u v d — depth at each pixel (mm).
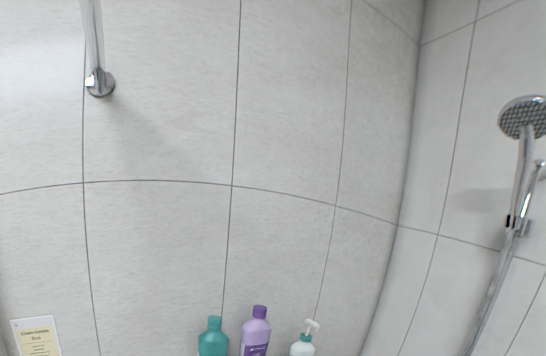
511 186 278
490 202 334
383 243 643
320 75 355
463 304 468
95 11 131
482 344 427
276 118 405
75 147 355
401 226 607
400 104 408
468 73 254
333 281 666
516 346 341
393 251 660
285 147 445
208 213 492
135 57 285
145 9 231
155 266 523
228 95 362
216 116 384
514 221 253
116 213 445
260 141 429
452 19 219
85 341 565
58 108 305
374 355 807
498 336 383
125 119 351
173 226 489
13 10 177
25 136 314
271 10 259
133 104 338
